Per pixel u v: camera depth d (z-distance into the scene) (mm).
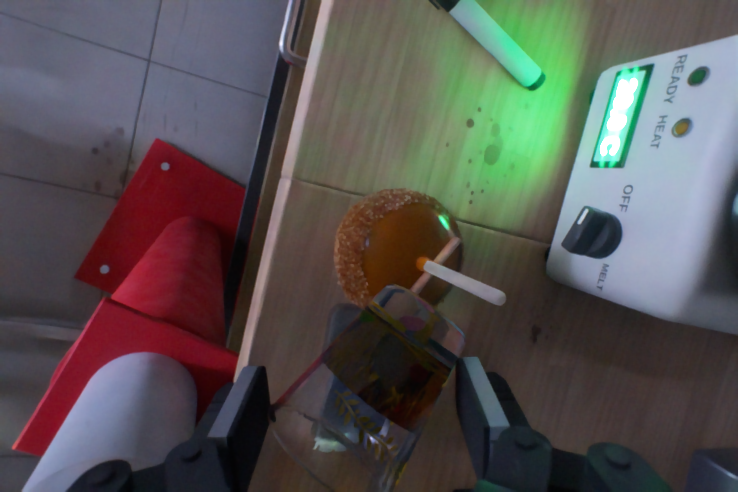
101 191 1030
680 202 264
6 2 922
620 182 305
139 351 372
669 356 443
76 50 971
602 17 353
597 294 311
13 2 925
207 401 397
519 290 370
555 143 358
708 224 254
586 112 363
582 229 297
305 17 924
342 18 288
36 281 1017
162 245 723
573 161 367
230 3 1054
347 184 307
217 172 1106
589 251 306
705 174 255
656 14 370
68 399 360
